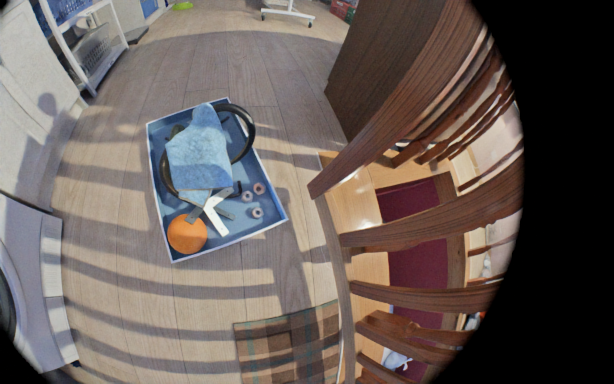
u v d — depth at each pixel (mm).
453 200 72
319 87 685
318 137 557
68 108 488
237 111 422
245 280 370
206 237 377
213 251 400
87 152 521
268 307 337
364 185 475
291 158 518
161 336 282
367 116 427
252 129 444
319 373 211
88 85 598
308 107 620
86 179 471
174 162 405
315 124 583
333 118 602
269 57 783
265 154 522
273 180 486
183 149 399
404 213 963
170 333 291
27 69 191
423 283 574
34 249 211
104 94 677
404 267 841
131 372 187
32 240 214
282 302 342
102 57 704
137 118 588
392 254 1028
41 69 266
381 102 355
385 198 1214
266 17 1161
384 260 364
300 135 558
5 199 134
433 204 664
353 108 491
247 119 432
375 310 292
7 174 177
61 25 266
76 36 605
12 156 201
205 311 330
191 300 341
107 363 179
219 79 683
